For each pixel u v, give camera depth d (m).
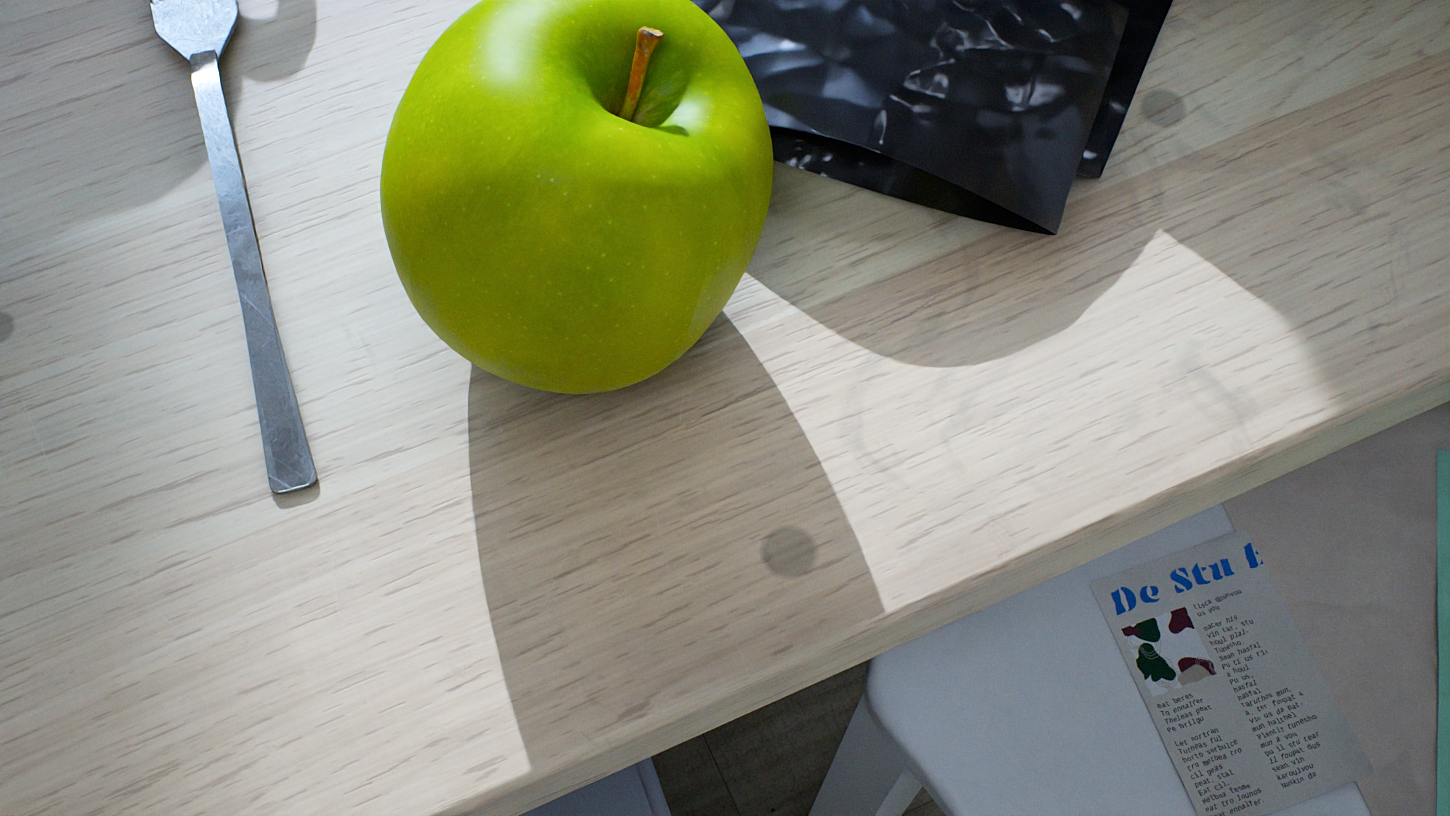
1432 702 0.666
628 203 0.334
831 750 1.122
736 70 0.364
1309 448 0.418
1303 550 0.695
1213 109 0.447
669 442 0.408
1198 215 0.433
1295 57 0.454
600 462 0.406
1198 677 0.673
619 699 0.382
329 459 0.408
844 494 0.402
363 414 0.413
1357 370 0.414
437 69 0.348
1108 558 0.695
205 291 0.428
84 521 0.402
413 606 0.392
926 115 0.417
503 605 0.391
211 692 0.384
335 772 0.375
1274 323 0.420
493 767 0.376
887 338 0.420
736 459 0.406
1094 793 0.655
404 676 0.385
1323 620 0.683
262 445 0.409
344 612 0.391
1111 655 0.678
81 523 0.401
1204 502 0.421
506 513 0.401
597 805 0.639
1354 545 0.696
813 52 0.423
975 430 0.409
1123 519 0.401
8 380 0.418
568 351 0.358
